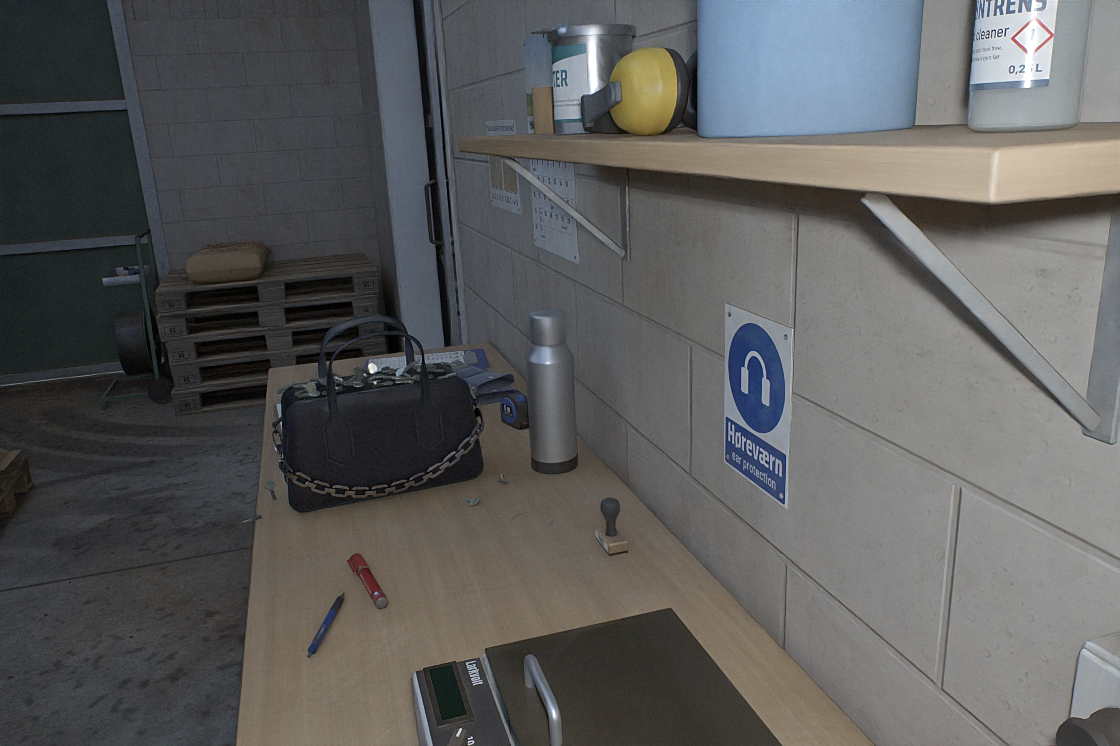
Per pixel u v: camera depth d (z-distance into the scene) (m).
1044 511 0.606
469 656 0.992
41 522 3.524
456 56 2.405
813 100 0.552
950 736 0.737
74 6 5.153
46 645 2.652
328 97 5.454
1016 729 0.660
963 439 0.675
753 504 1.032
